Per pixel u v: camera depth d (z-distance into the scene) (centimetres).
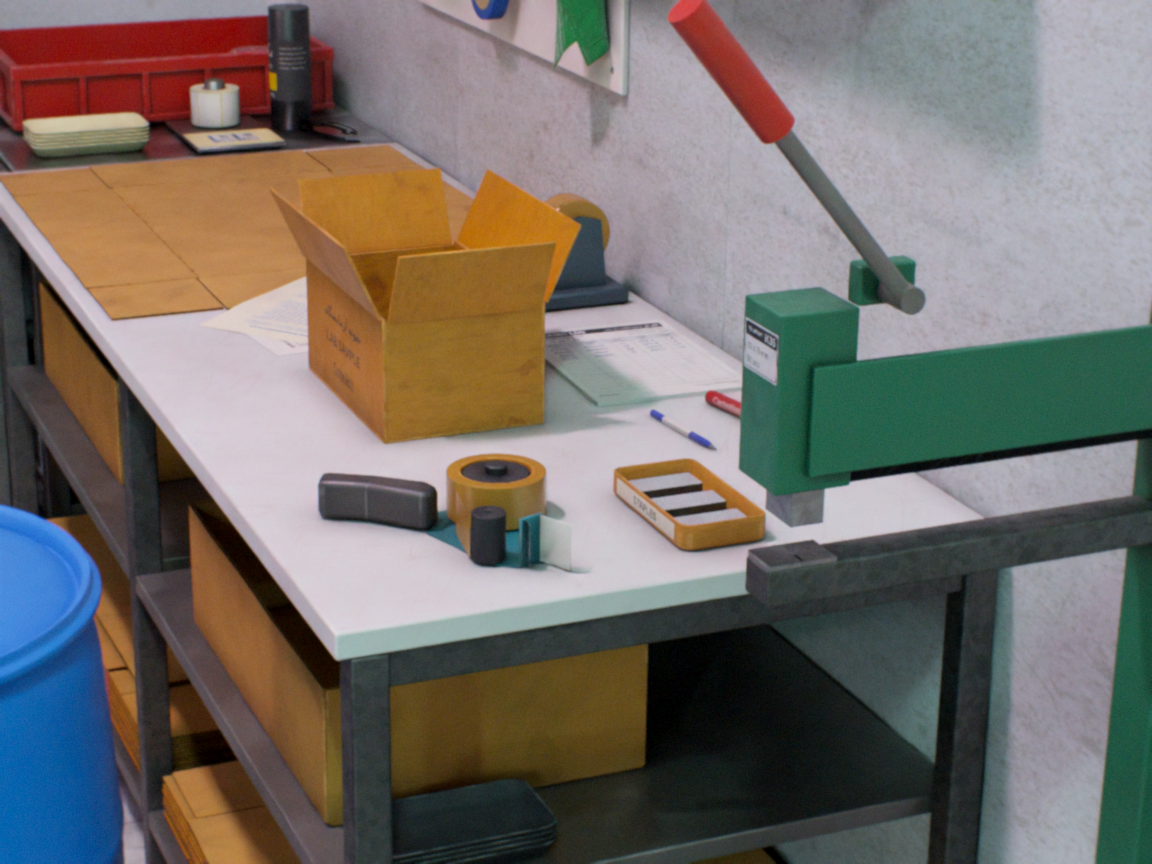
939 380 183.5
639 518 248.7
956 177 250.1
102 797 217.8
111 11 462.9
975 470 253.7
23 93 417.7
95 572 221.3
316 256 280.5
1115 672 209.3
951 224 252.2
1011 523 195.9
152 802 327.6
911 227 260.0
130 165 397.2
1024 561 195.3
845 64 269.2
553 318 317.5
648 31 317.8
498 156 376.4
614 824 253.3
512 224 285.2
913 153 257.7
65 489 419.6
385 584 231.2
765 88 165.7
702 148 306.7
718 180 303.5
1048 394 188.2
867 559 188.8
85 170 393.3
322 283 284.8
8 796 203.9
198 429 273.3
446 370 269.5
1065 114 230.2
